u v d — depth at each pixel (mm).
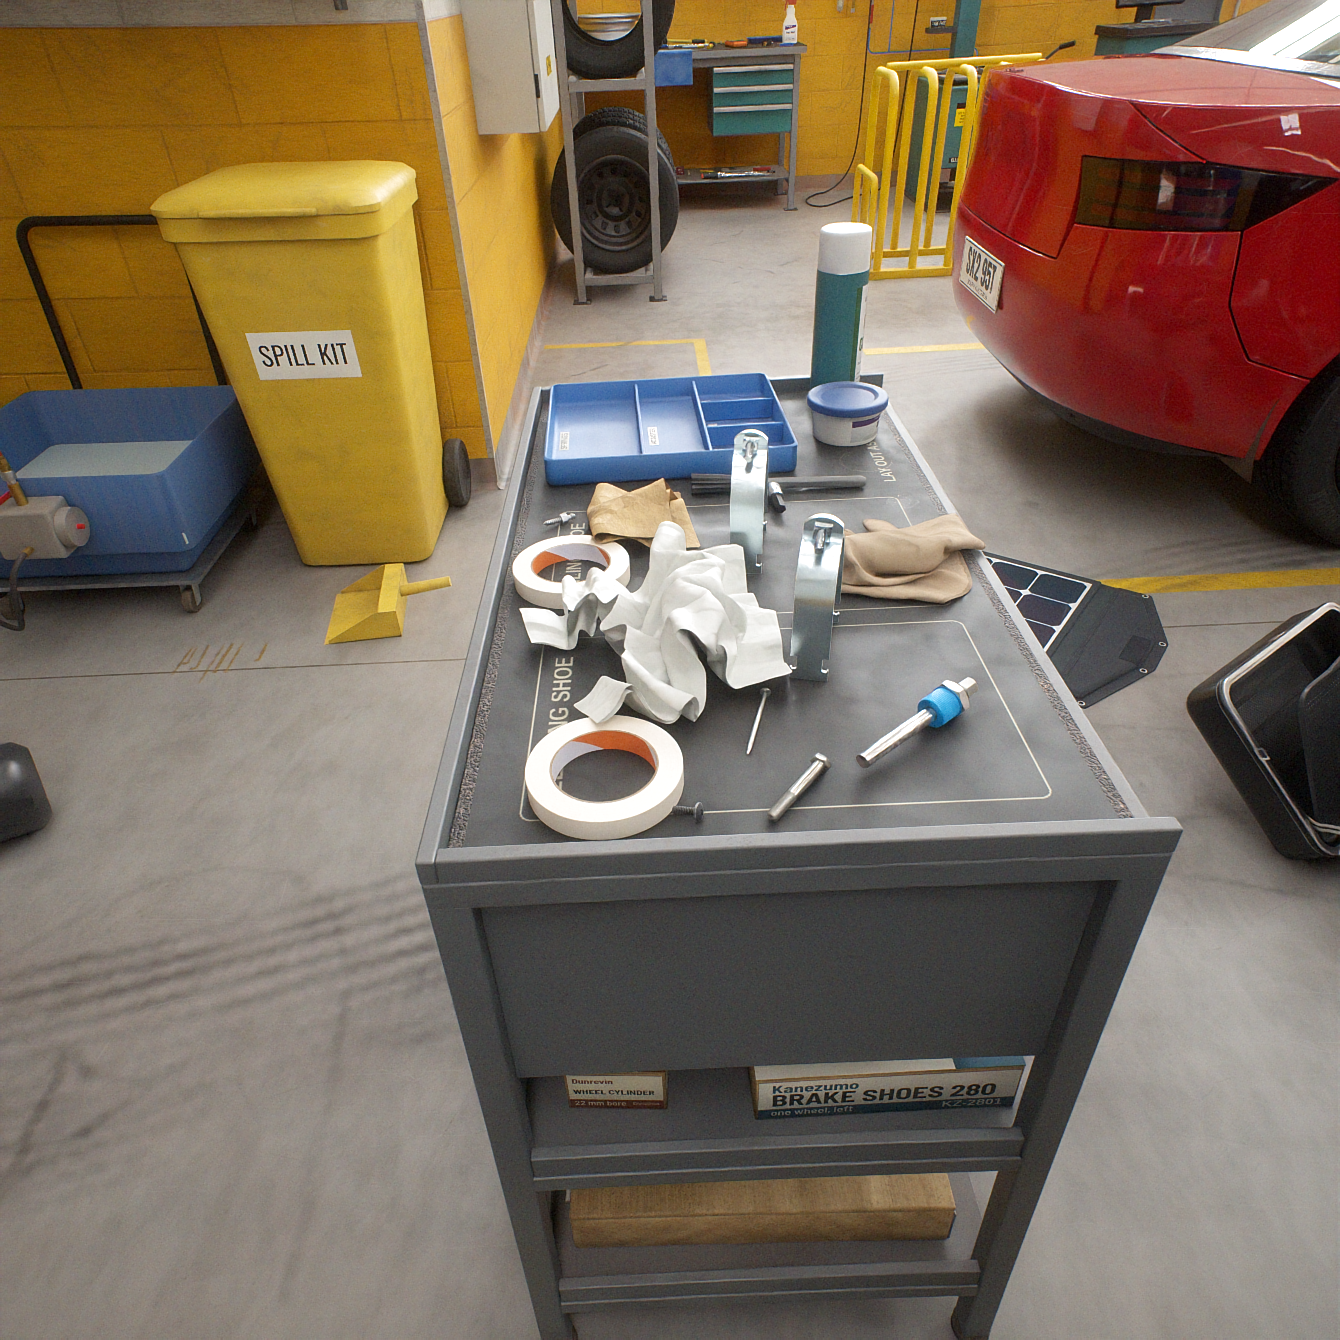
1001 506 2763
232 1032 1443
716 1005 741
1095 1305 1119
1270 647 1688
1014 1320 1108
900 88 6554
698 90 6519
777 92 5980
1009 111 2653
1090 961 693
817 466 1131
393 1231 1206
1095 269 2320
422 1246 1191
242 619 2400
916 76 4692
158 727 2054
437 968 1520
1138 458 2992
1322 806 1585
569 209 4548
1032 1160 857
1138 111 2163
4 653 2309
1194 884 1610
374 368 2249
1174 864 1646
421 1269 1170
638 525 968
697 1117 897
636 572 941
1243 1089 1322
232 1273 1178
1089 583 2388
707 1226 1024
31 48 2313
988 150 2837
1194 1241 1171
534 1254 936
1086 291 2352
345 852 1733
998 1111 894
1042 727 726
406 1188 1247
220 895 1662
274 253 2086
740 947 700
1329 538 2444
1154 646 2164
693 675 749
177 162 2452
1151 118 2135
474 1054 738
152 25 2289
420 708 2075
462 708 742
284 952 1558
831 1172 865
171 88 2361
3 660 2284
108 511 2211
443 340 2723
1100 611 2290
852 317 1205
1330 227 2058
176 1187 1263
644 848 614
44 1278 1186
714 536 997
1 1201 1262
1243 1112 1296
